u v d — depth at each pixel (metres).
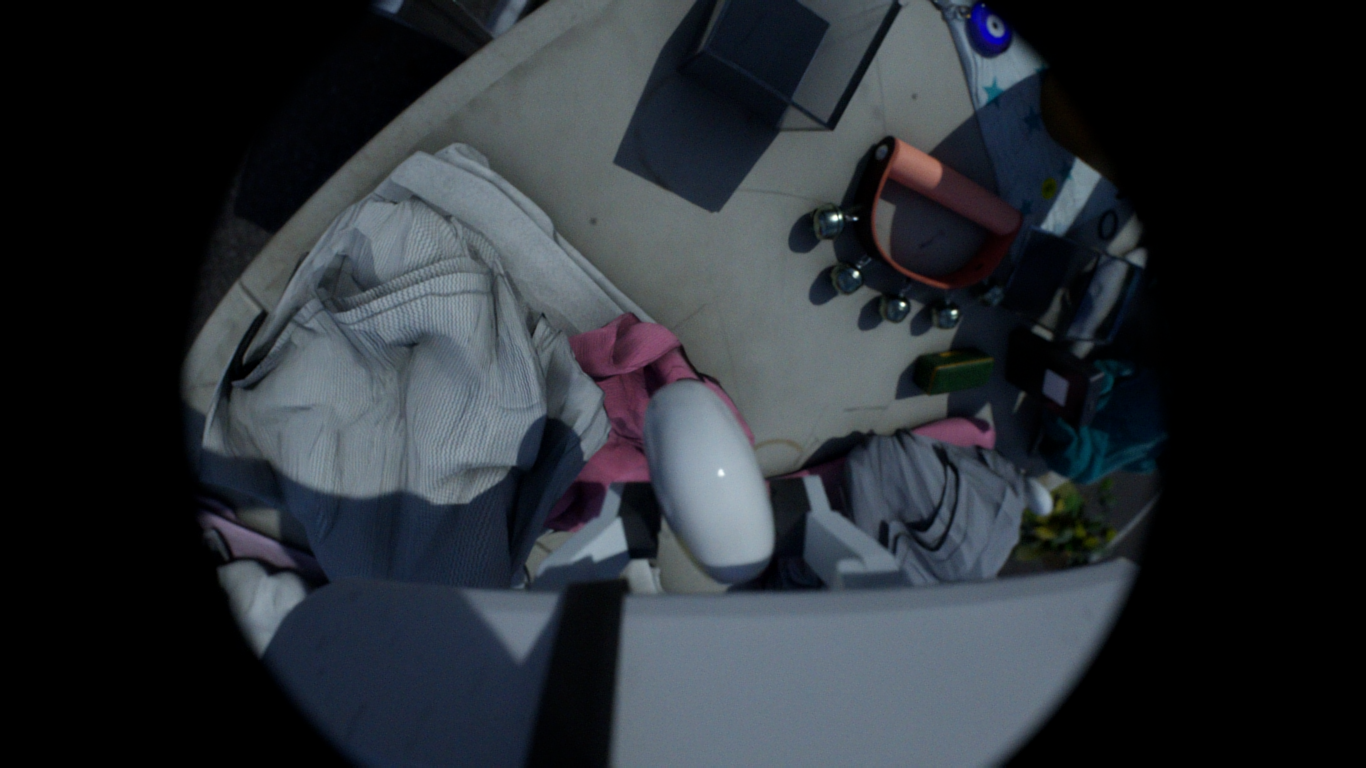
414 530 0.221
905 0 0.241
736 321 0.346
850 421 0.424
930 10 0.246
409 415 0.229
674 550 0.481
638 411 0.298
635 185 0.282
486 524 0.233
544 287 0.283
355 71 0.637
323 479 0.211
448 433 0.225
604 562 0.117
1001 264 0.359
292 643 0.078
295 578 0.373
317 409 0.216
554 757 0.054
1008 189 0.321
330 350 0.218
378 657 0.076
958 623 0.072
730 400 0.344
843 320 0.362
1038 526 0.753
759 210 0.304
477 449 0.228
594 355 0.257
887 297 0.341
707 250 0.313
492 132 0.251
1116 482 1.792
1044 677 0.059
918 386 0.401
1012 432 0.480
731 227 0.307
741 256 0.319
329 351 0.218
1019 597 0.073
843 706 0.063
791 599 0.082
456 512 0.227
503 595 0.089
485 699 0.069
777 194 0.300
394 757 0.059
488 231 0.253
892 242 0.333
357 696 0.069
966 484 0.359
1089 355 0.414
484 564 0.223
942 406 0.436
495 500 0.242
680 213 0.296
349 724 0.063
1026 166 0.313
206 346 0.277
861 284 0.318
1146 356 0.387
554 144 0.261
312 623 0.083
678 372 0.272
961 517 0.339
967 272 0.347
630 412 0.302
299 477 0.207
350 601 0.088
